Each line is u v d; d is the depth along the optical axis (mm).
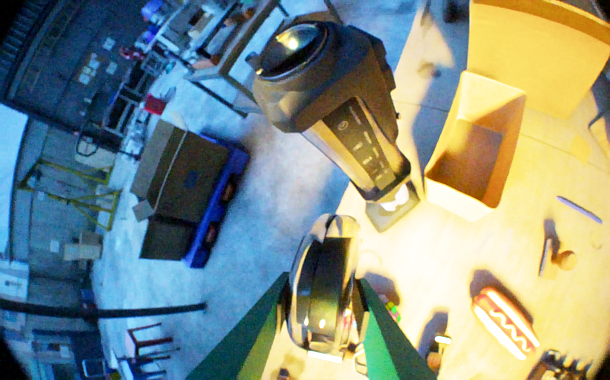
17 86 1847
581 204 193
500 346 212
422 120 384
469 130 333
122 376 918
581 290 157
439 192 262
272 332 70
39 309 497
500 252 262
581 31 86
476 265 278
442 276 301
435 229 328
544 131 253
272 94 84
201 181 1546
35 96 2444
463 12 379
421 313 299
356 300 92
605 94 161
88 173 4412
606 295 116
